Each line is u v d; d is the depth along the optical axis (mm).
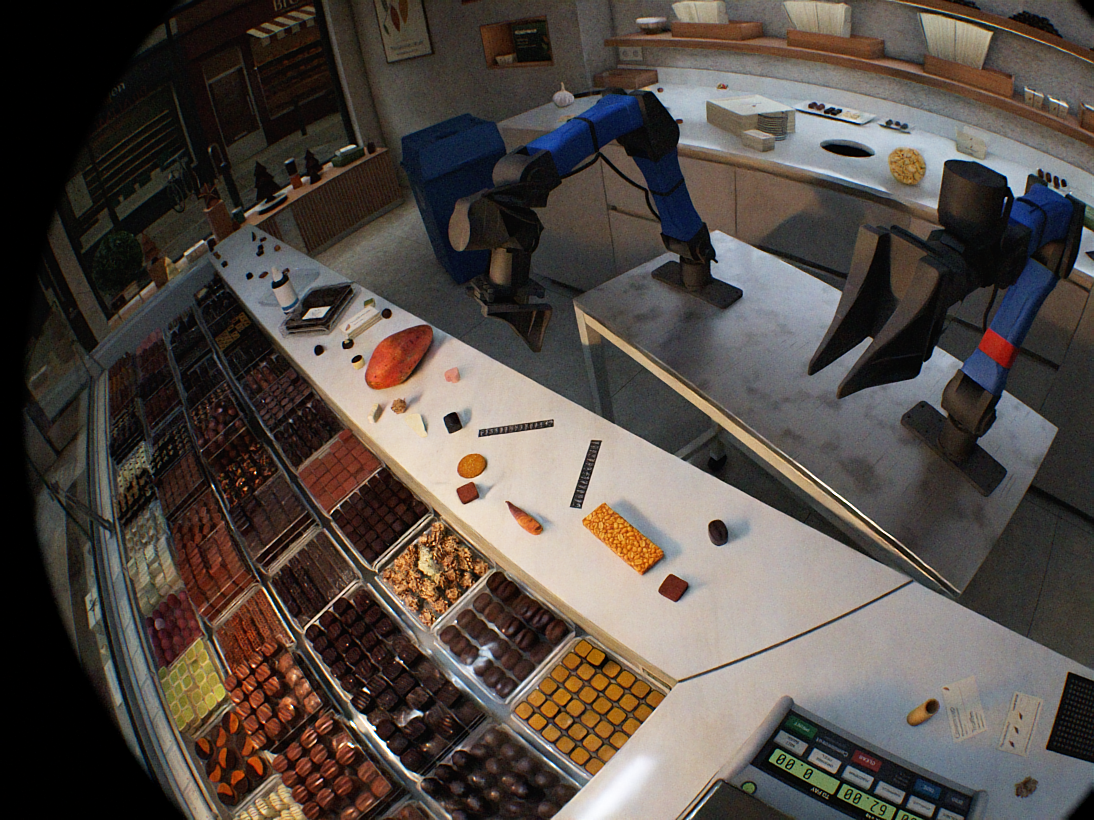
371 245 3627
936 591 638
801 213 1625
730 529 735
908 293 352
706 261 1052
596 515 759
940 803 381
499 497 816
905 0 1272
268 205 3278
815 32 1644
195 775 533
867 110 1935
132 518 983
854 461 775
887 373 397
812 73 1992
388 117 3894
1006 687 493
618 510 779
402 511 951
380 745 662
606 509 765
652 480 810
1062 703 443
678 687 586
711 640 625
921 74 1440
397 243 3561
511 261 739
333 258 3601
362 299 1301
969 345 1475
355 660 733
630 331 1047
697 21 1962
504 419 932
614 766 521
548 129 2067
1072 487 1418
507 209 668
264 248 1761
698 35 1959
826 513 1491
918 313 348
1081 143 1329
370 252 3539
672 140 822
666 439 2031
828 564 675
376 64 3512
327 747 593
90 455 1127
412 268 3239
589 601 681
